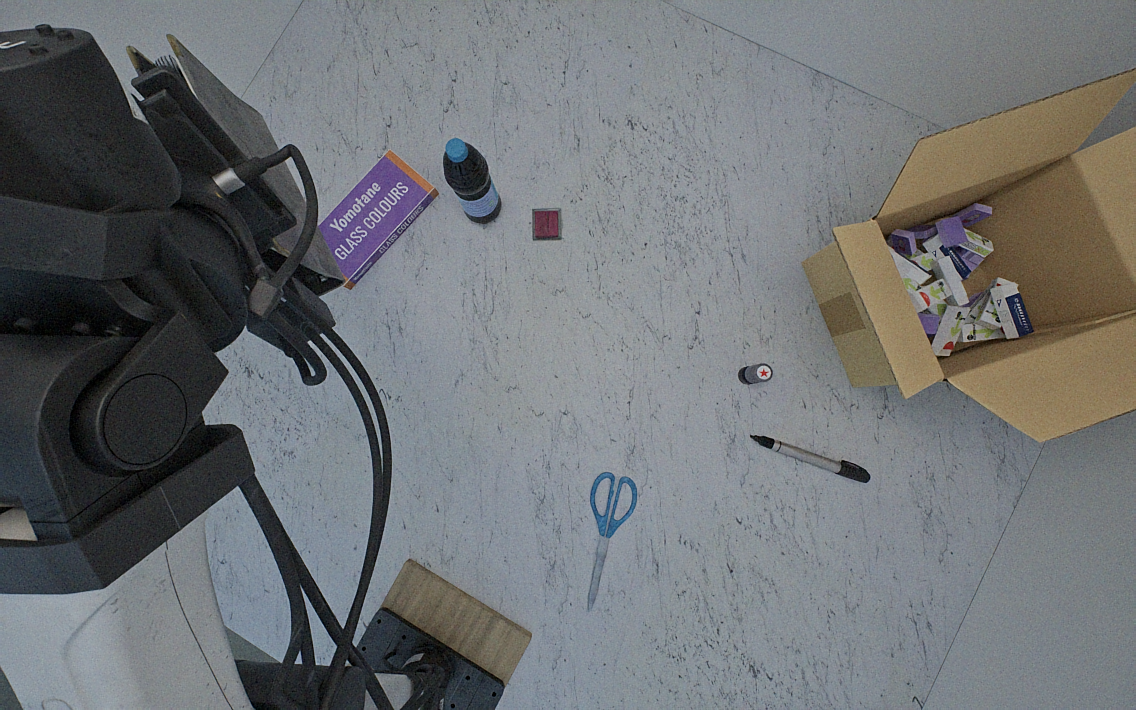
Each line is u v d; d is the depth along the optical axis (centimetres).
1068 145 49.4
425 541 65.9
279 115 74.1
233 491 68.0
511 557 65.0
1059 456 60.5
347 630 27.6
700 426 65.7
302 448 68.2
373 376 68.8
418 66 73.8
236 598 66.3
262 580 66.4
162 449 16.8
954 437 63.9
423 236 70.7
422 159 72.1
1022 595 56.2
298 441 68.3
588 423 66.5
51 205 14.2
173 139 24.4
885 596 62.1
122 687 17.3
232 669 22.7
